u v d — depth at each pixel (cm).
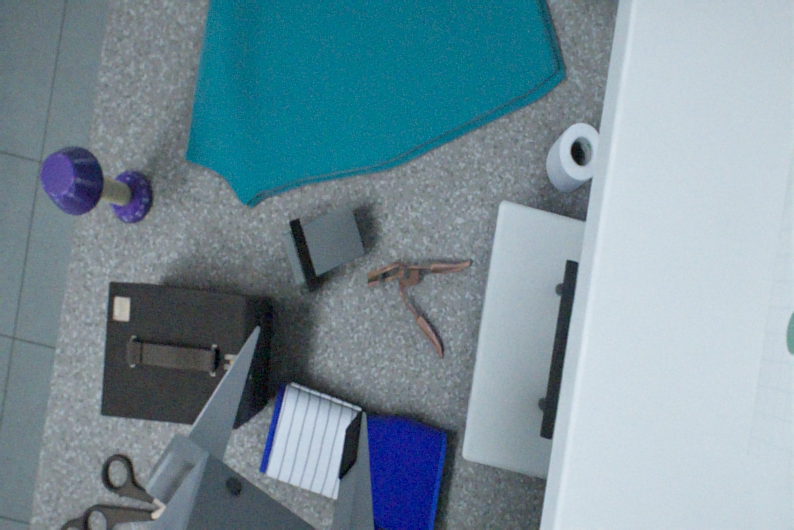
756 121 21.9
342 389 80.4
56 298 164.0
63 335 77.9
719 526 21.9
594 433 21.6
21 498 163.7
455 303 81.3
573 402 21.6
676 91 21.7
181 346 67.2
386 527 77.5
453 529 81.5
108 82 78.1
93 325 78.1
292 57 78.7
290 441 74.8
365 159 79.6
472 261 81.5
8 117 162.9
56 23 163.7
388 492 77.0
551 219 72.4
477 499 81.7
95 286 78.1
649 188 21.7
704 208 21.8
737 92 21.9
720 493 21.9
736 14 21.9
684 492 21.8
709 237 21.8
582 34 82.3
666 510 21.8
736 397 21.9
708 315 21.9
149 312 67.0
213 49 77.1
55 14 163.6
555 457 22.7
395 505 77.2
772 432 20.7
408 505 77.4
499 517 81.9
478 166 81.4
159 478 33.6
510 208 72.0
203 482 31.0
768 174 22.0
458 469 81.5
